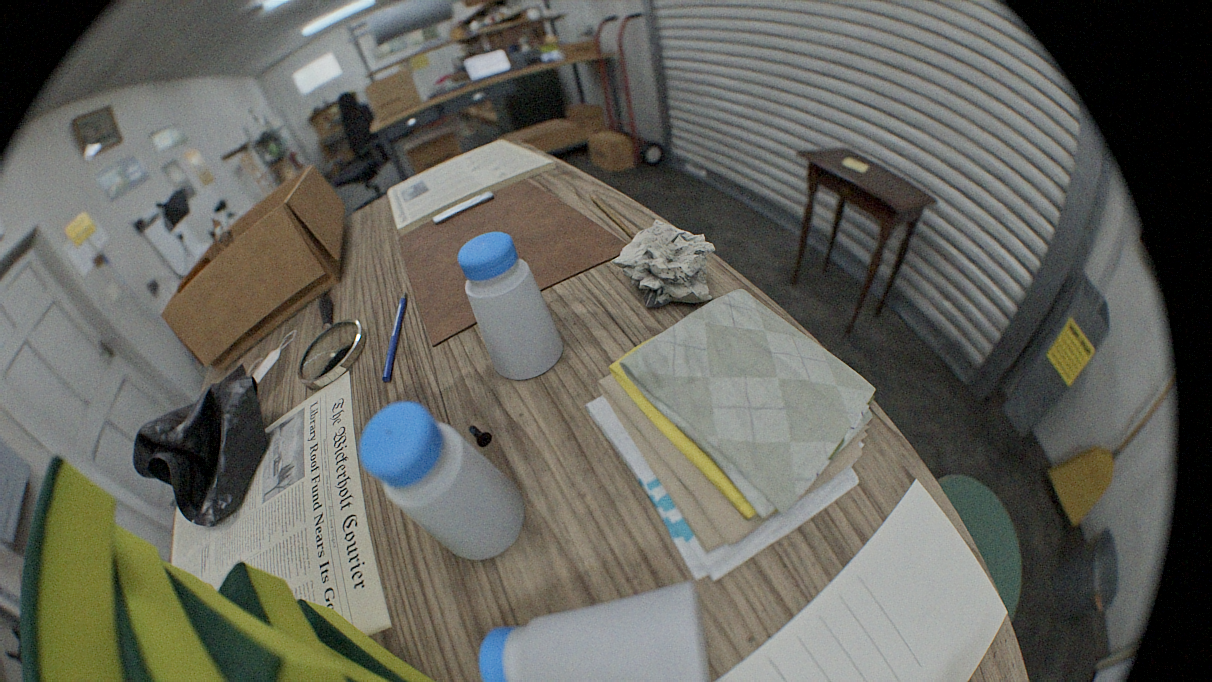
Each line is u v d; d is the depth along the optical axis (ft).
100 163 2.294
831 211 4.425
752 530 0.653
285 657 0.273
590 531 0.754
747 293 0.954
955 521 0.531
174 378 5.389
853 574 0.569
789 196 5.035
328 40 11.576
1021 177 1.056
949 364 3.374
